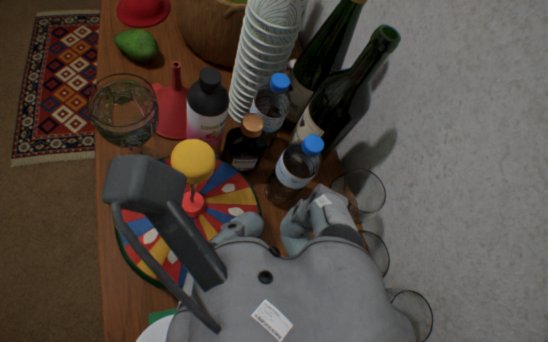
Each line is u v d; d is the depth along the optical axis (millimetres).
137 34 530
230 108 561
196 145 232
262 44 407
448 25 354
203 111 364
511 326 312
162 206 109
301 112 539
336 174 585
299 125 474
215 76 344
